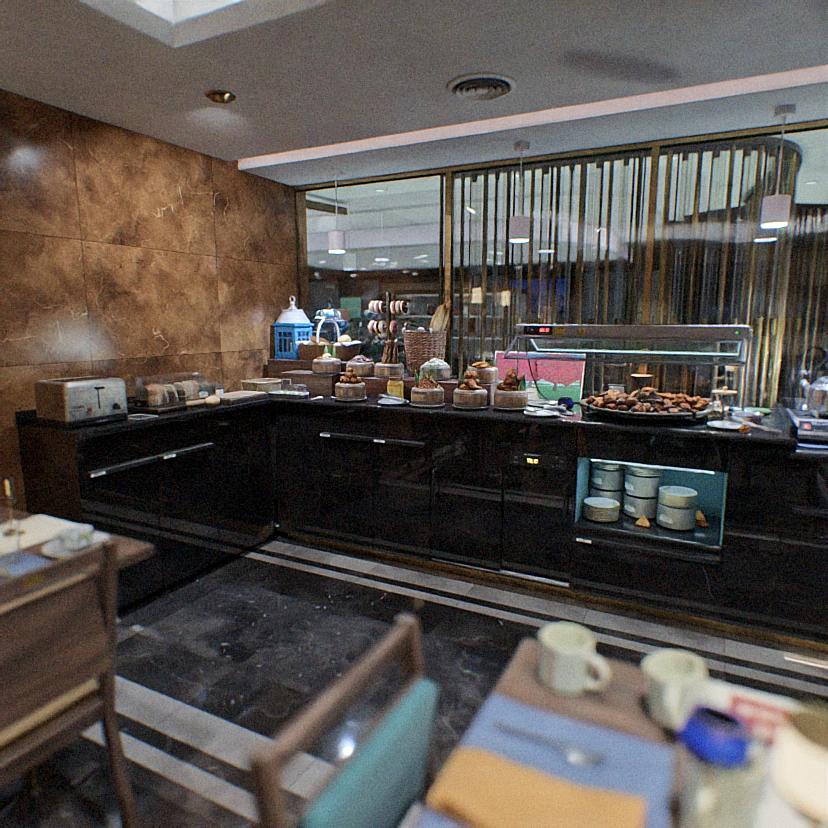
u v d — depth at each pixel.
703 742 0.746
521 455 2.994
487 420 3.053
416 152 3.452
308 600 3.012
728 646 2.591
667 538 2.713
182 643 2.613
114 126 3.061
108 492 2.712
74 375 2.966
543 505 3.003
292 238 4.385
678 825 0.795
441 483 3.228
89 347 3.027
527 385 3.592
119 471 2.755
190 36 2.140
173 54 2.239
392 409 3.259
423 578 3.267
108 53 2.231
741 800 0.754
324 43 2.149
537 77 2.451
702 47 2.179
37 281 2.773
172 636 2.670
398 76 2.442
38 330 2.793
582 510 3.049
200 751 1.961
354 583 3.205
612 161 3.513
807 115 2.821
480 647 2.582
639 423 2.764
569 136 3.148
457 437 3.145
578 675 1.068
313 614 2.869
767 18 1.969
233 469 3.418
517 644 2.606
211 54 2.239
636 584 2.822
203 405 3.199
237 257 3.903
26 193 2.701
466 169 3.728
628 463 2.789
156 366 3.398
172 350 3.490
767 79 2.500
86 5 1.889
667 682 0.966
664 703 0.975
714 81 2.492
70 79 2.474
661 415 2.710
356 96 2.662
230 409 3.314
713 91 2.595
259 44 2.157
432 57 2.264
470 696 2.247
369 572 3.344
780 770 0.654
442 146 3.332
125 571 2.823
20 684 1.310
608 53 2.229
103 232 3.049
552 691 1.081
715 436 2.540
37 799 1.765
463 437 3.129
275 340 4.247
